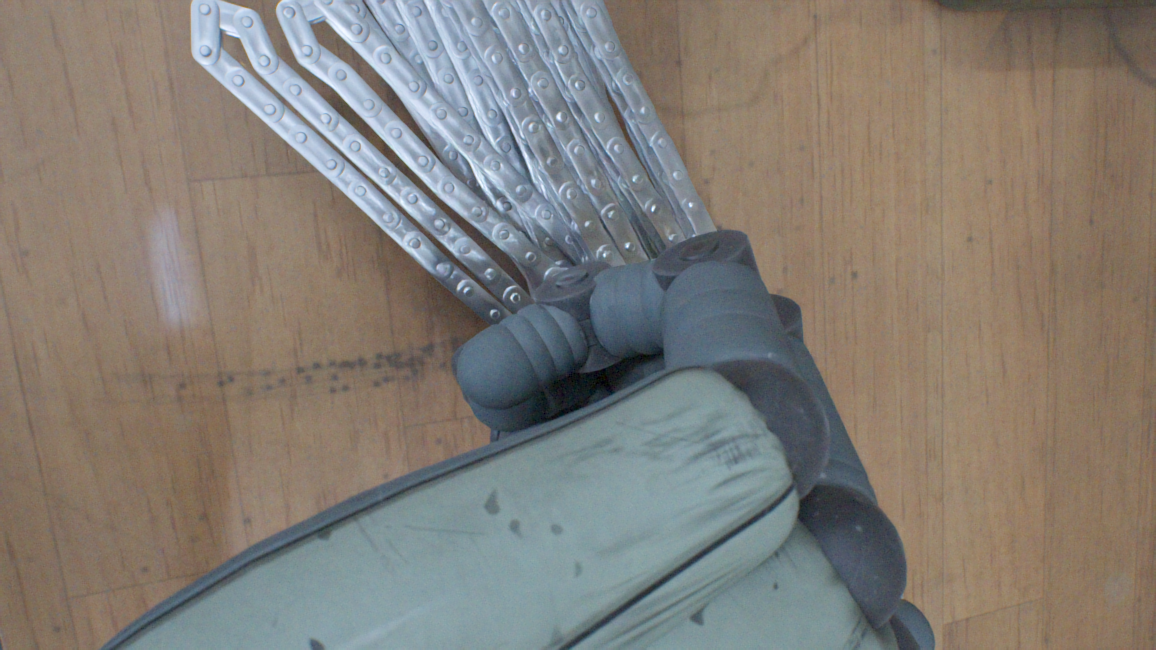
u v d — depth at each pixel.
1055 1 0.233
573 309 0.117
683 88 0.222
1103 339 0.277
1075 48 0.256
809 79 0.232
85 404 0.192
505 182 0.183
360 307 0.207
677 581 0.067
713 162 0.228
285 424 0.206
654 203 0.184
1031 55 0.252
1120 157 0.268
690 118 0.224
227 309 0.198
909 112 0.243
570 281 0.120
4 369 0.187
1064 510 0.284
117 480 0.197
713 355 0.083
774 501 0.070
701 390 0.073
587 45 0.182
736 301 0.094
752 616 0.074
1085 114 0.261
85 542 0.197
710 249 0.109
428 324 0.212
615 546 0.065
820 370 0.247
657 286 0.111
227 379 0.200
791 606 0.076
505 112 0.175
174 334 0.195
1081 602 0.292
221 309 0.198
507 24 0.170
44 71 0.180
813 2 0.229
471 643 0.061
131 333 0.193
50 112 0.182
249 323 0.200
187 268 0.194
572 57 0.175
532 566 0.063
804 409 0.076
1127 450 0.288
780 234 0.237
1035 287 0.266
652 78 0.219
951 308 0.258
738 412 0.071
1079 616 0.293
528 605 0.063
